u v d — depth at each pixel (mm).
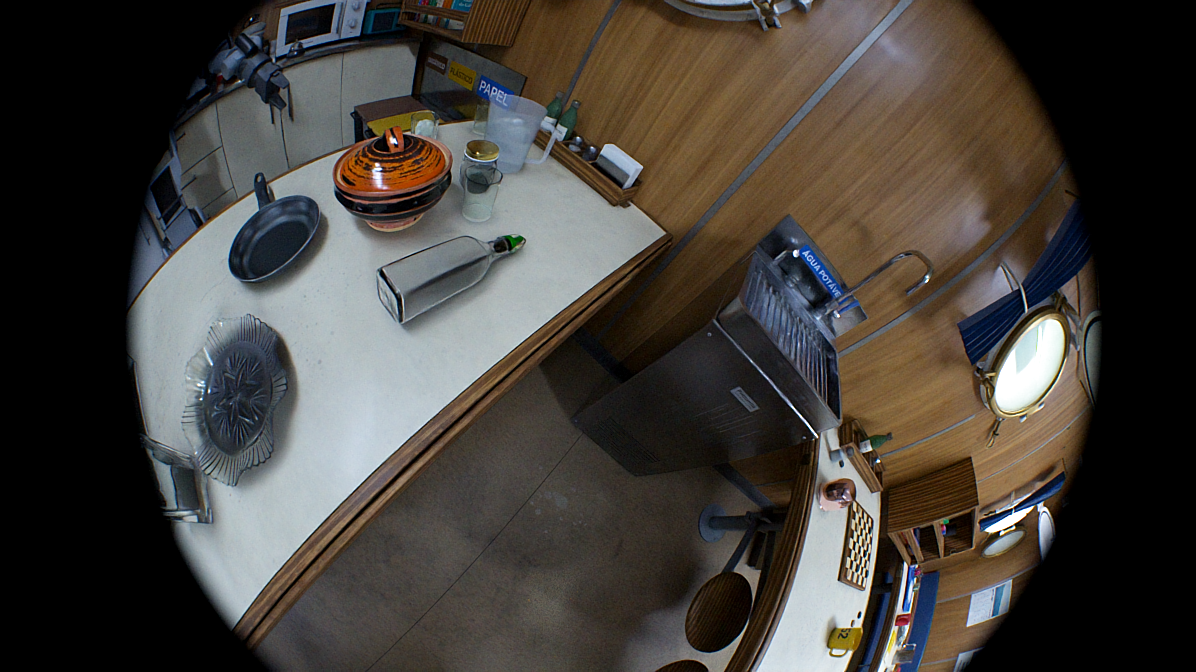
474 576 660
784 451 1039
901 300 511
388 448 254
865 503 672
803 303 643
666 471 915
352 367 270
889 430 689
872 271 534
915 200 375
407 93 929
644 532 1023
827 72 342
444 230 444
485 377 363
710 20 393
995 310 254
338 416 234
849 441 706
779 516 864
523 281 474
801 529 487
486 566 701
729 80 480
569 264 547
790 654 271
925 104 229
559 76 669
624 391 767
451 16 450
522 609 657
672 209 772
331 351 260
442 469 815
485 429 967
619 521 1008
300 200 271
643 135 680
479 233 479
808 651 281
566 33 560
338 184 249
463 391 342
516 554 773
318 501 170
